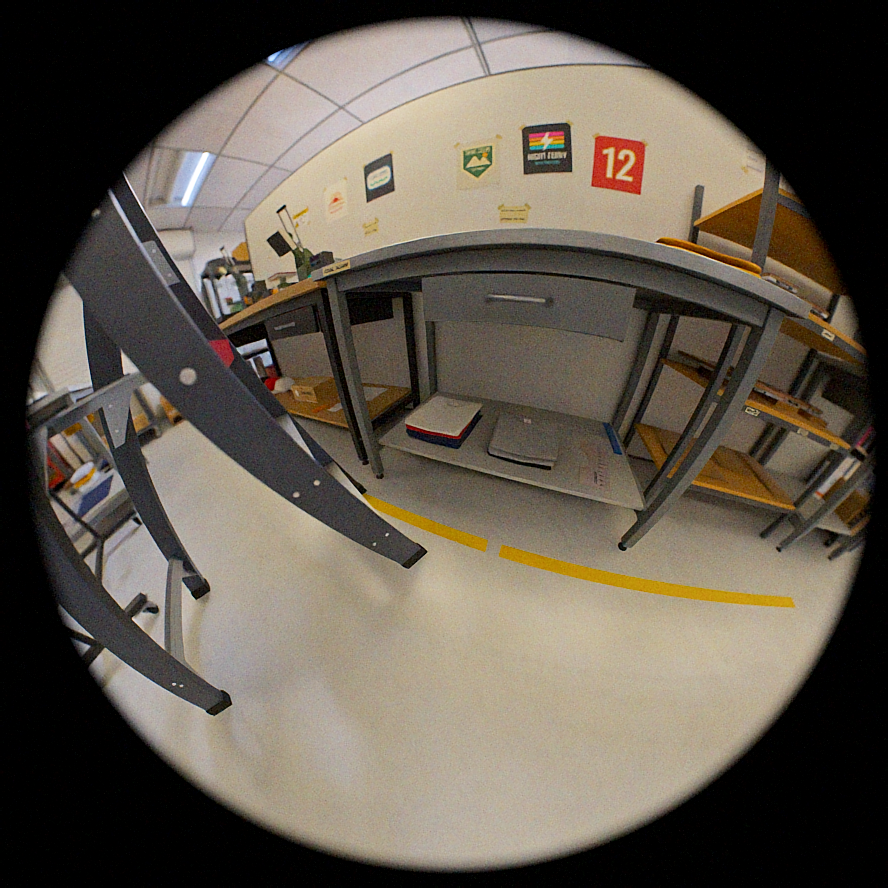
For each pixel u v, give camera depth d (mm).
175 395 142
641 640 380
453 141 510
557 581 578
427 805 140
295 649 398
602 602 499
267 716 238
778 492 413
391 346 1307
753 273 157
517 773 190
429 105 402
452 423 851
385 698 335
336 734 248
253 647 370
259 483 936
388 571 628
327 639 438
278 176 1218
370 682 363
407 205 764
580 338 867
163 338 115
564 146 404
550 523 762
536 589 566
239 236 2060
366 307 876
